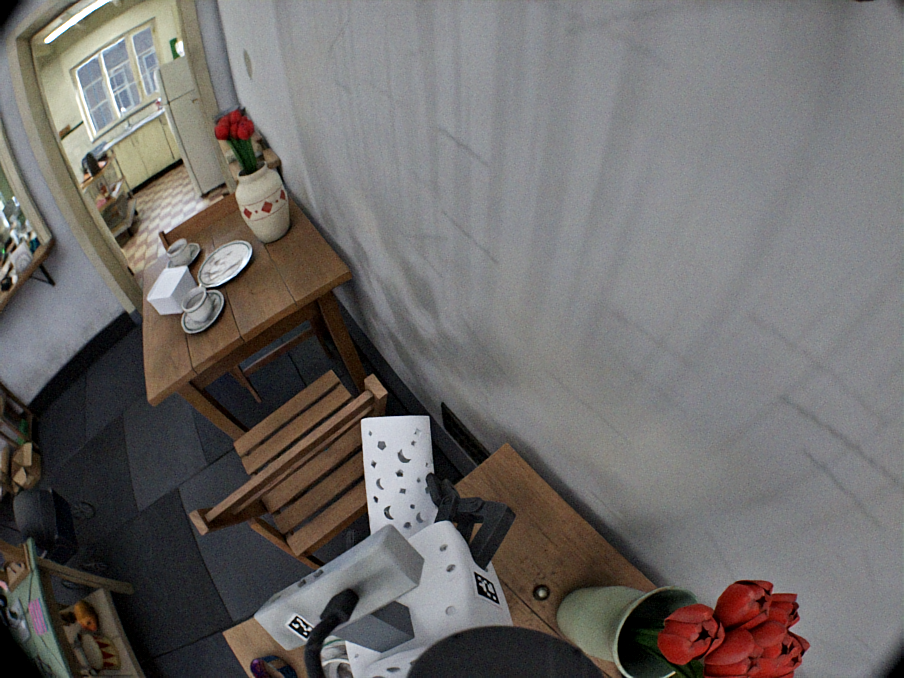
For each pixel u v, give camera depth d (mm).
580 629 268
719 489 244
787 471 171
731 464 223
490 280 396
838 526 126
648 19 119
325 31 369
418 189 415
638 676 164
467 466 1054
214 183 2656
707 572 303
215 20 970
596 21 142
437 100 295
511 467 529
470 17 204
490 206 326
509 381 492
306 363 1511
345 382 1456
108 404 1262
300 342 1423
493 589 155
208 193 2689
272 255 860
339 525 739
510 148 263
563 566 424
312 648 68
